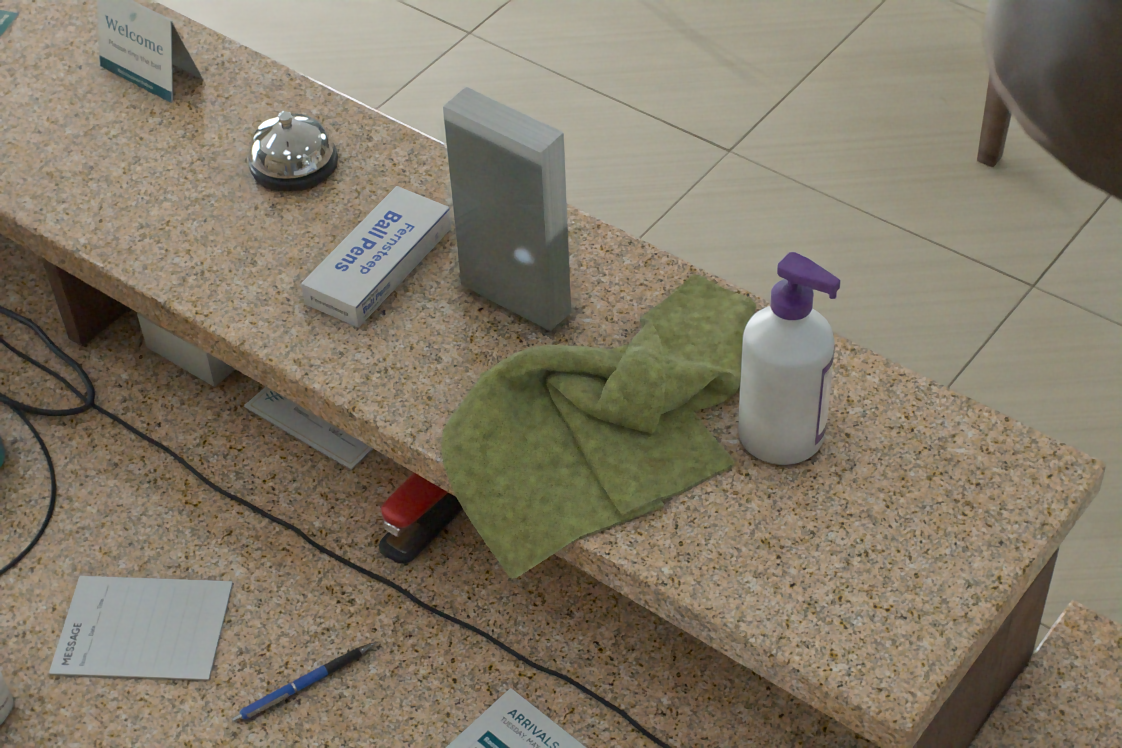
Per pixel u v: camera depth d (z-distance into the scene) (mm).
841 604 1510
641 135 3545
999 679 1630
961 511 1568
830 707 1476
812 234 3354
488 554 1790
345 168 1872
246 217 1830
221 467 1871
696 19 3767
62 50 2006
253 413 1917
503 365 1624
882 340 3180
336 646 1727
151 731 1676
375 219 1781
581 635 1726
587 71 3672
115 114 1936
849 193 3420
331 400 1673
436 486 1773
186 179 1868
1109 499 2945
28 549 1809
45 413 1912
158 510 1838
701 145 3521
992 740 1643
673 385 1621
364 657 1718
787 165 3475
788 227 3367
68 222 1832
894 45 3692
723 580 1529
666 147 3521
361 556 1793
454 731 1664
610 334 1713
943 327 3195
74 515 1838
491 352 1702
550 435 1621
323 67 3705
